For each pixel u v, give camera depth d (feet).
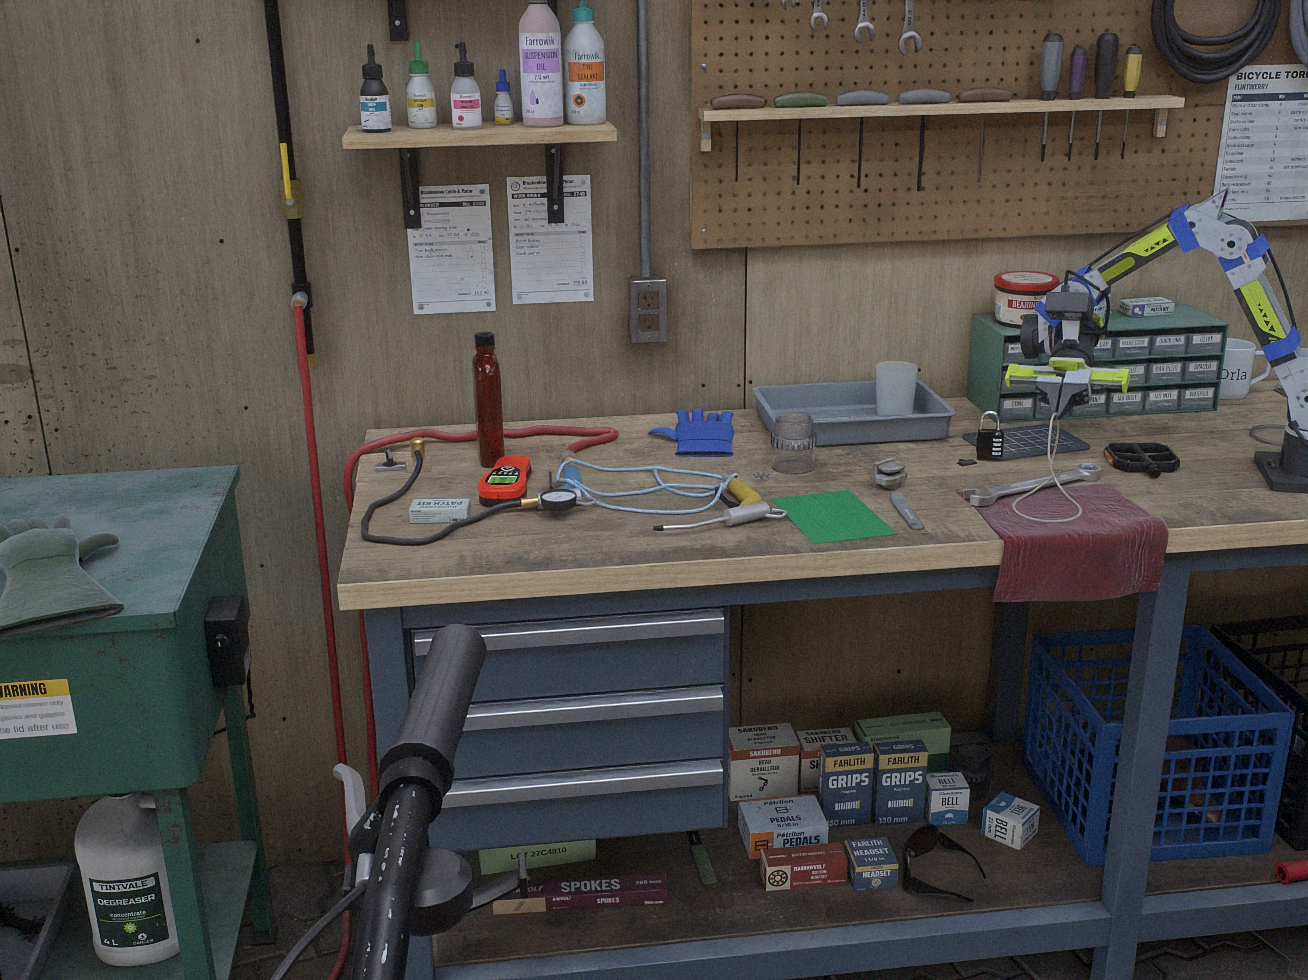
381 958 1.844
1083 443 7.477
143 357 7.605
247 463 7.900
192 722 5.966
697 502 6.783
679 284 7.858
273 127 7.262
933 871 7.704
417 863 2.009
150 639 5.726
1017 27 7.506
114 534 6.235
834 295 8.002
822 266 7.930
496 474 6.882
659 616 6.305
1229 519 6.490
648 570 6.112
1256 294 6.722
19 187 7.202
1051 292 7.049
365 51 7.188
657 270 7.812
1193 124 7.833
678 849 7.924
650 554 6.200
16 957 7.090
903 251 7.962
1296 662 9.375
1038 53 7.572
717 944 7.165
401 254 7.589
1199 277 8.265
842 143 7.607
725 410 8.146
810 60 7.423
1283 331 6.719
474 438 7.684
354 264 7.575
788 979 7.849
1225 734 8.794
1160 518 6.431
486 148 7.446
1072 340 7.145
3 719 5.766
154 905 6.930
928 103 7.473
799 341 8.075
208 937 6.471
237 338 7.636
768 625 8.729
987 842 7.947
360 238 7.529
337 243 7.522
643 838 8.028
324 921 2.102
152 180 7.277
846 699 9.004
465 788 6.459
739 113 7.281
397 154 7.395
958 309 8.135
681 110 7.510
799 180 7.529
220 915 7.401
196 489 6.978
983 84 7.593
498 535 6.430
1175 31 7.490
